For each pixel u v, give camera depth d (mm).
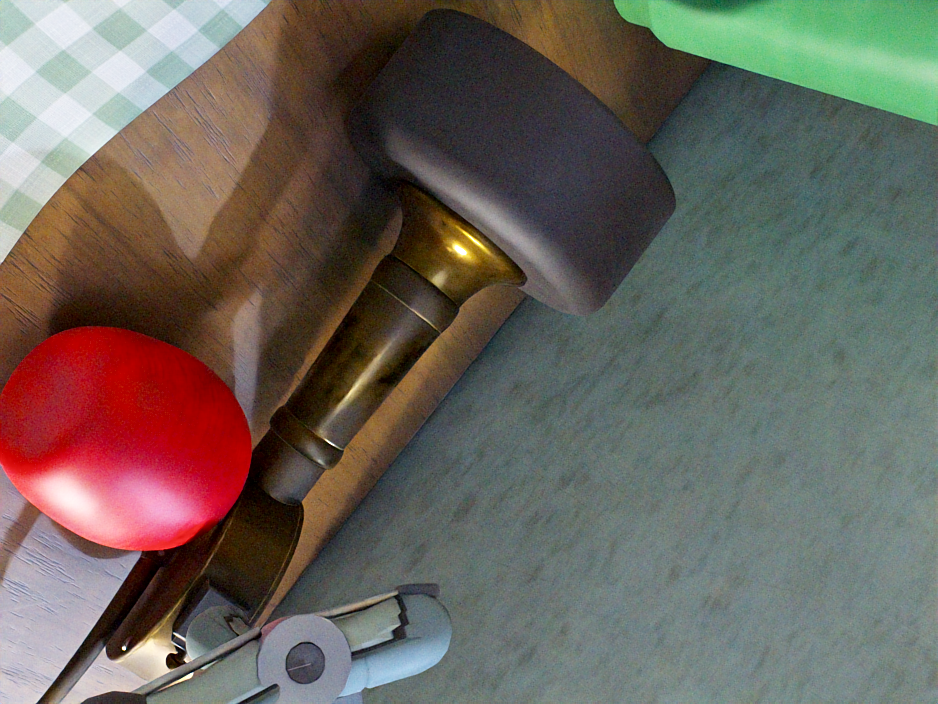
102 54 281
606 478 415
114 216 304
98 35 278
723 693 359
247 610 302
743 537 384
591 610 389
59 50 272
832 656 353
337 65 341
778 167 465
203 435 290
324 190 359
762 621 367
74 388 275
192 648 237
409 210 330
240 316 354
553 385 446
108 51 282
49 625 347
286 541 320
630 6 424
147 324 328
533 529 414
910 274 416
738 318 432
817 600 364
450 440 449
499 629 398
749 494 392
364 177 370
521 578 405
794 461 393
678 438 413
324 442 329
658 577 387
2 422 282
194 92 307
